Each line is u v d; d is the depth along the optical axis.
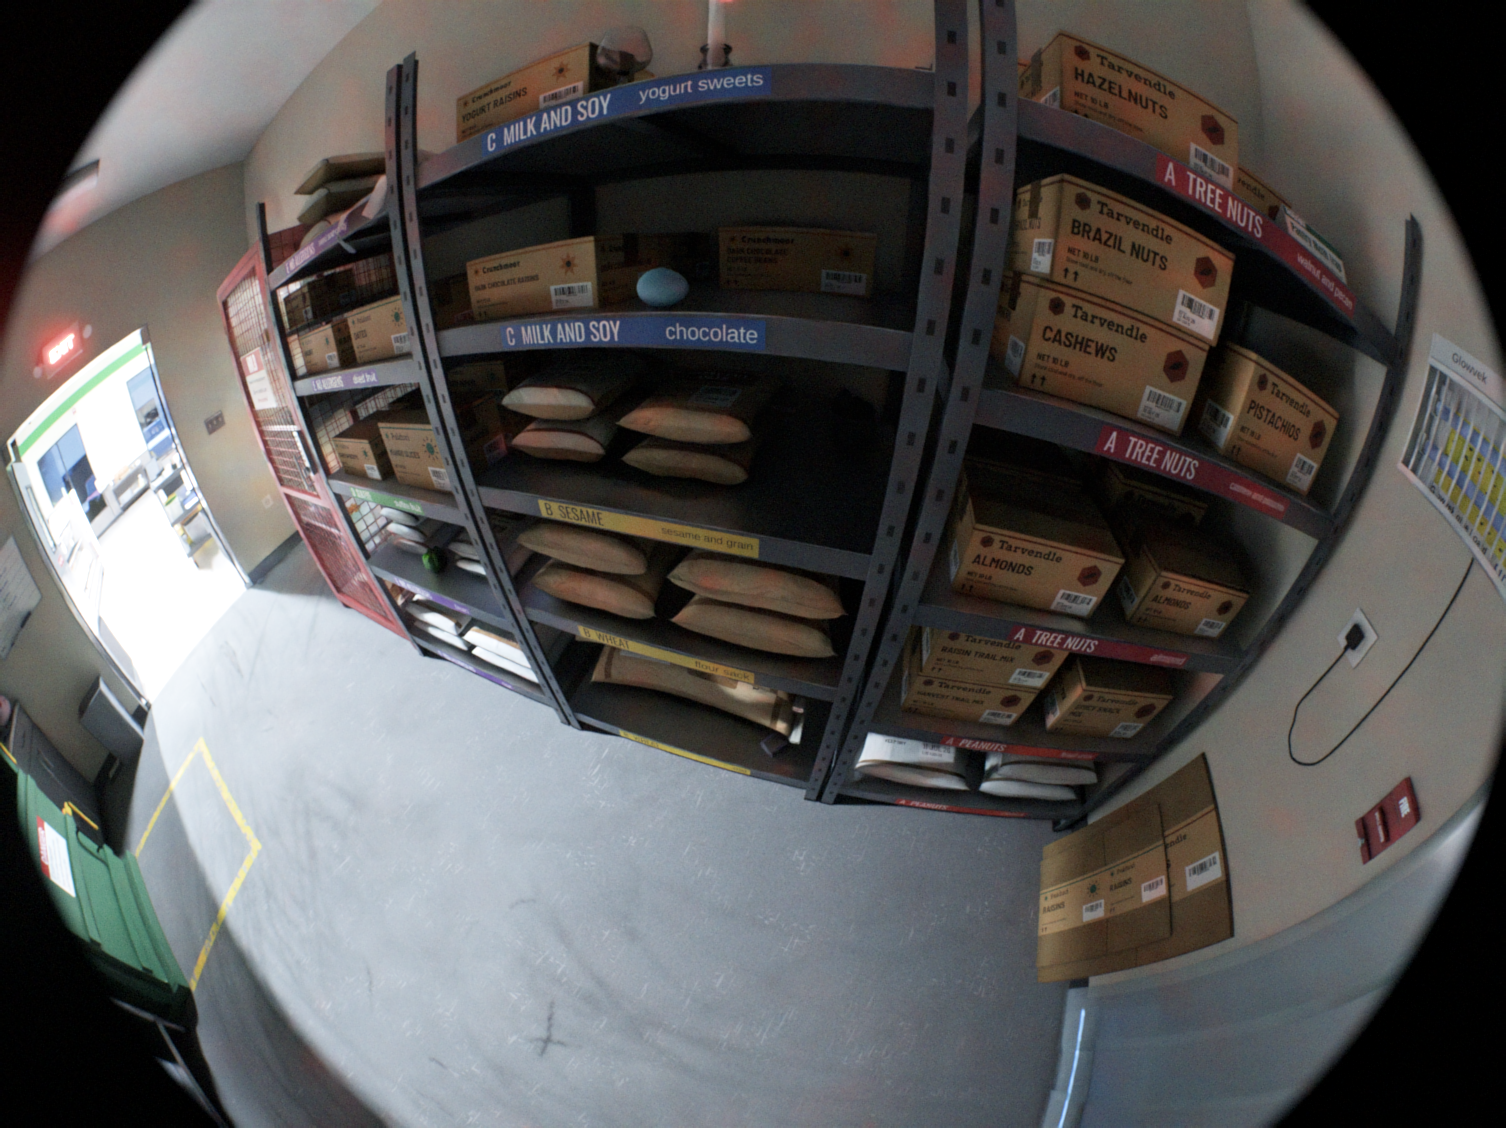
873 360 0.523
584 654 1.616
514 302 0.640
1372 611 0.231
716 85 0.345
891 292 0.915
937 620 0.744
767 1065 0.656
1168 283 0.345
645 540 0.970
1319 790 0.257
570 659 1.593
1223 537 0.753
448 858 1.051
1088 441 0.485
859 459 0.970
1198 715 0.678
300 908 0.689
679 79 0.344
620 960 0.896
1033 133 0.286
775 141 0.671
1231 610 0.564
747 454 0.857
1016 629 0.704
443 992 0.680
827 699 0.966
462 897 0.957
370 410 1.734
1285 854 0.274
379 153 0.675
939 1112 0.459
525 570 1.368
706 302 0.626
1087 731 0.871
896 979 0.846
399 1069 0.390
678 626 1.073
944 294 0.443
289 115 0.650
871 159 0.744
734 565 0.880
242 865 0.678
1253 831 0.394
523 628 1.175
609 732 1.520
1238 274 0.466
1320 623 0.376
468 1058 0.524
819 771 1.188
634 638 1.039
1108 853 0.808
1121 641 0.647
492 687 1.628
